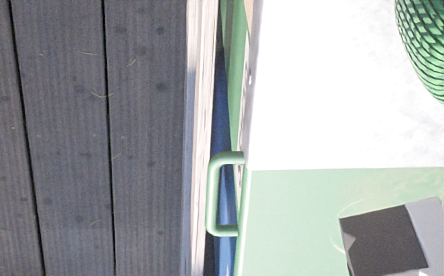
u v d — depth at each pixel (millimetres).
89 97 1479
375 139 503
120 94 1479
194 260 1274
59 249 1724
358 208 858
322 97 479
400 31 414
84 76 1449
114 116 1510
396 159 514
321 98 479
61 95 1472
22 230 1680
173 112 1514
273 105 480
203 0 982
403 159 515
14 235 1688
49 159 1565
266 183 826
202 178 1166
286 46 454
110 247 1732
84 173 1594
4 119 1496
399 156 513
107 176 1604
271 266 907
